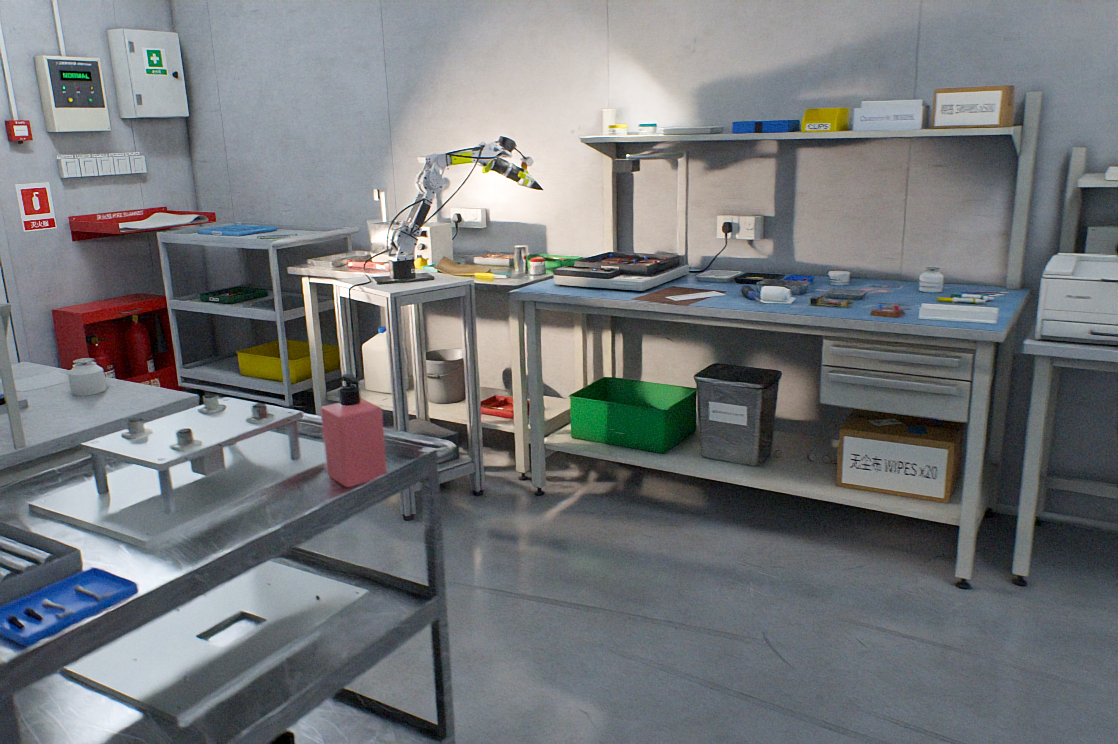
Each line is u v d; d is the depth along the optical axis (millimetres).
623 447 3430
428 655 2488
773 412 3246
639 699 2273
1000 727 2140
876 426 2973
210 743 1352
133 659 1552
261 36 4600
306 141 4609
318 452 1682
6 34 4215
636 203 3737
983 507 2855
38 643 1105
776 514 3295
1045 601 2673
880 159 3210
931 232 3179
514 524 3276
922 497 2894
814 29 3224
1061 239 2933
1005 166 3016
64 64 4367
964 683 2304
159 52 4696
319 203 4663
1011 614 2609
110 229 4391
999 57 2953
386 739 1814
